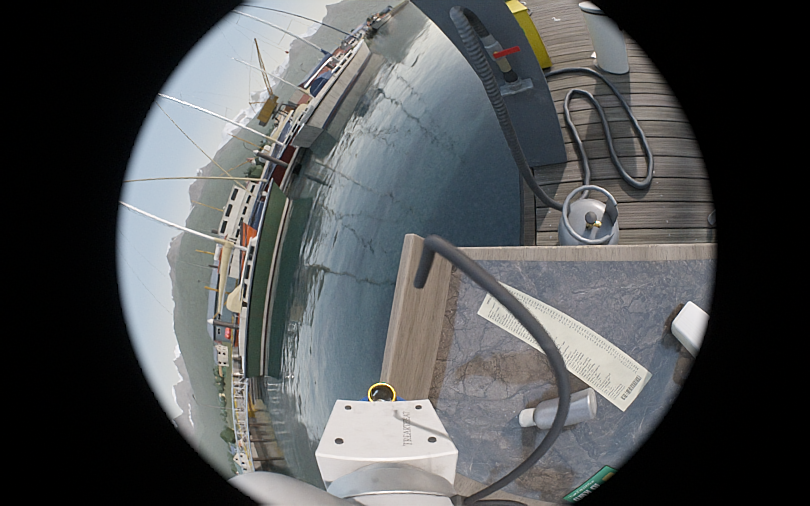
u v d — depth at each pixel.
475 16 0.322
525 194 1.111
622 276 0.160
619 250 0.170
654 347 0.103
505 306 0.054
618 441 0.079
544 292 0.228
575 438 0.125
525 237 1.057
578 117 0.909
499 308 0.263
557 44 1.022
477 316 0.282
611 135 0.742
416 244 0.307
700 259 0.071
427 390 0.297
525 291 0.246
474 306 0.290
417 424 0.121
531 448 0.156
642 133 0.555
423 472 0.064
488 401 0.227
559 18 0.969
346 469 0.071
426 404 0.156
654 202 0.544
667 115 0.385
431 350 0.318
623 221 0.679
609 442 0.088
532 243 1.021
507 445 0.179
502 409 0.209
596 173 0.813
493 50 0.434
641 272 0.142
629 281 0.152
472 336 0.278
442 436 0.104
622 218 0.684
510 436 0.184
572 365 0.173
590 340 0.169
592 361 0.158
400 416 0.133
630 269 0.154
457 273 0.326
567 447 0.125
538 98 0.624
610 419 0.106
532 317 0.051
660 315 0.109
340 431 0.102
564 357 0.184
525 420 0.165
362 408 0.142
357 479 0.054
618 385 0.121
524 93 0.627
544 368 0.196
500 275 0.276
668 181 0.466
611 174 0.746
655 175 0.533
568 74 0.959
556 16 0.996
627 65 0.499
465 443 0.218
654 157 0.529
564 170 0.957
